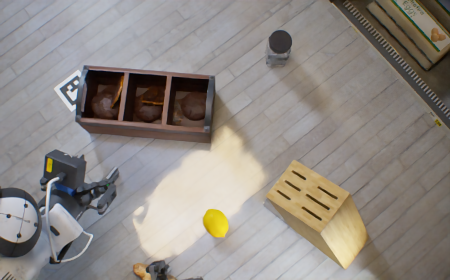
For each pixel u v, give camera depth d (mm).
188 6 1264
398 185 1187
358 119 1216
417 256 1157
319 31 1257
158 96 1179
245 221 1167
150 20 1256
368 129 1212
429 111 1608
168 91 1100
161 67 1233
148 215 1166
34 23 1251
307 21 1261
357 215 1029
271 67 1237
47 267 1140
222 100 1220
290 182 1001
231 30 1254
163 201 1173
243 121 1211
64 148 1193
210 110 1077
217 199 1176
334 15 1266
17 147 1191
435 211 1177
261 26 1257
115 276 1139
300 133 1208
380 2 1657
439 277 1148
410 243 1162
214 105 1217
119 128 1120
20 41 1242
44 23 1251
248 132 1206
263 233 1163
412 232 1167
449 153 1204
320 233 929
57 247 836
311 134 1207
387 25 1713
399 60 1744
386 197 1182
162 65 1234
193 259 1149
